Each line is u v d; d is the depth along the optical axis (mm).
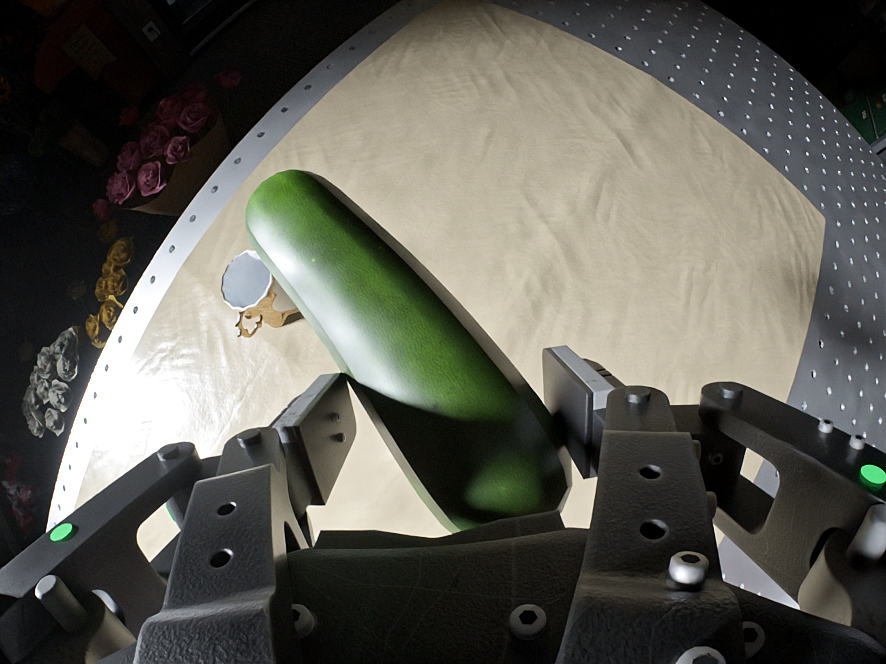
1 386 1328
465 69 429
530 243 379
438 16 455
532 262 374
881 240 367
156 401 366
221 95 1552
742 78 428
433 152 403
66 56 882
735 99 418
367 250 102
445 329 95
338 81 435
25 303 1417
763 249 370
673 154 397
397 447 91
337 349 101
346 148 411
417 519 336
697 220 379
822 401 331
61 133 1103
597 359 356
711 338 354
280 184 107
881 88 585
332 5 1655
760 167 392
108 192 430
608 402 61
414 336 93
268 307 324
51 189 1579
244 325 375
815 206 381
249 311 308
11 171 1082
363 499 340
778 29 1640
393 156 405
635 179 391
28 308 1408
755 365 346
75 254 1438
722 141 400
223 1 1466
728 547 310
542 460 81
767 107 416
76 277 1409
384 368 92
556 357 92
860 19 611
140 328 384
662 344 356
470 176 397
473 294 373
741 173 390
